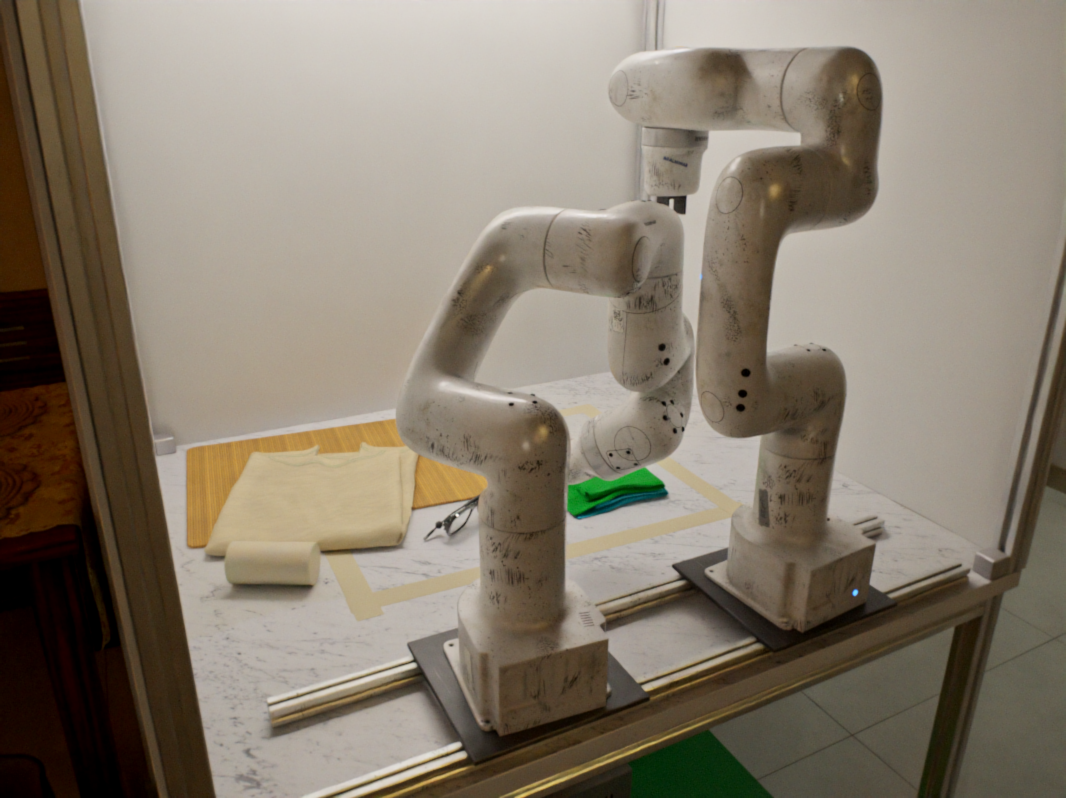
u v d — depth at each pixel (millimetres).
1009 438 1007
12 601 1389
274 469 1233
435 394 732
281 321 1371
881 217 1128
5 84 2342
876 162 764
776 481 869
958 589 977
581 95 1489
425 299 1475
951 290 1048
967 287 1027
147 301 1268
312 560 970
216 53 1205
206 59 1202
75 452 1698
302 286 1369
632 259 752
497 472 695
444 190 1428
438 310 783
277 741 749
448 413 716
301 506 1130
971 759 1906
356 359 1451
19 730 1980
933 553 1052
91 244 454
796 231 757
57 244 441
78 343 461
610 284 759
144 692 543
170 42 1175
